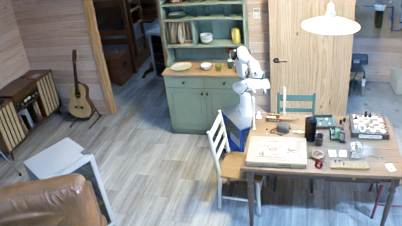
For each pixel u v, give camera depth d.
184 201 3.570
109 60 5.949
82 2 4.478
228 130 4.412
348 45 3.842
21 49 5.061
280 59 3.965
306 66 3.988
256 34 4.154
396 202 3.178
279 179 3.703
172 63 4.475
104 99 5.212
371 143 2.859
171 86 4.297
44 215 2.347
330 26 2.356
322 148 2.886
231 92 4.136
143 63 6.968
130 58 6.437
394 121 4.364
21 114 4.723
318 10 3.662
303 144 2.886
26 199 2.310
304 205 3.334
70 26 4.725
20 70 5.071
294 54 3.921
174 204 3.546
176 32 4.325
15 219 2.286
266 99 4.552
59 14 4.672
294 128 3.186
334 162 2.680
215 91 4.182
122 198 3.689
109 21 7.583
